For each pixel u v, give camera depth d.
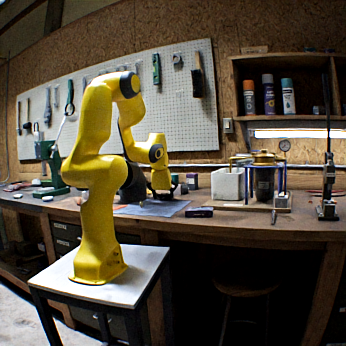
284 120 1.260
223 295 1.208
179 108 1.720
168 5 1.660
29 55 2.452
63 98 2.202
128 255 0.981
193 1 1.571
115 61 1.897
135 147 1.224
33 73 2.433
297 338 1.263
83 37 2.056
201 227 0.964
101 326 1.167
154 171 1.339
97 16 1.959
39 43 2.354
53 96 2.264
